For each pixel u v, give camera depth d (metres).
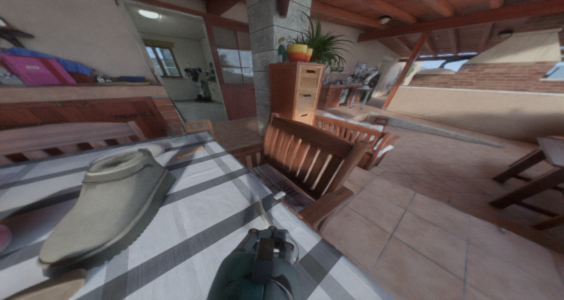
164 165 0.466
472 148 2.617
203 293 0.194
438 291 0.665
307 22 1.408
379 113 4.159
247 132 2.499
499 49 2.847
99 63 1.352
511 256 0.805
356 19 2.983
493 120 3.139
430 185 1.674
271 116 0.752
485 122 3.230
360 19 3.052
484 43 4.274
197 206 0.323
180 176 0.417
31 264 0.220
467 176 1.846
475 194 1.556
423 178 1.791
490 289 0.675
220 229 0.276
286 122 0.682
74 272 0.180
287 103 1.450
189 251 0.240
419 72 3.773
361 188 1.280
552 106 2.603
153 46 4.401
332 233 0.904
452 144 2.763
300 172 0.674
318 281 0.208
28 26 1.070
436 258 0.789
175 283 0.203
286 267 0.130
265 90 1.744
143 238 0.258
